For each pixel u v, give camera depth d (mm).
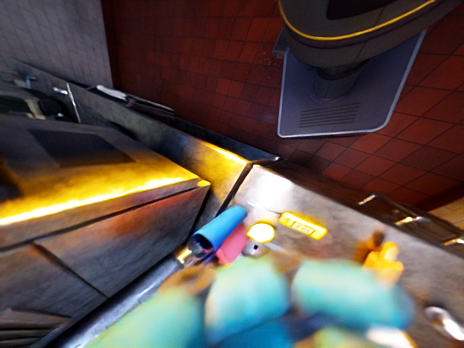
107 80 1800
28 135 229
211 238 242
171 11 1130
